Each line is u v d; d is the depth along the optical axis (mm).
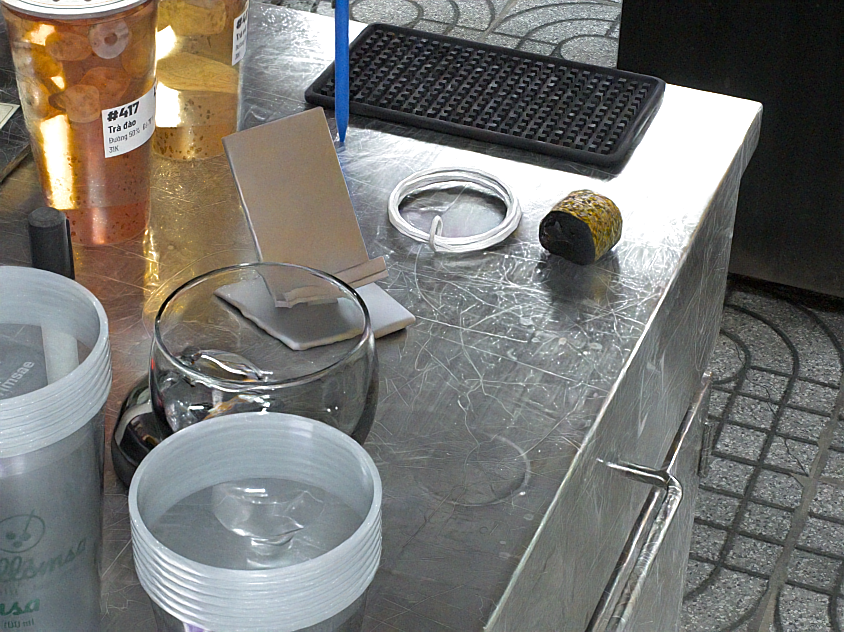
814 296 2726
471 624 867
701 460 1415
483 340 1048
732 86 2438
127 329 1049
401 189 1158
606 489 1081
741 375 2567
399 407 997
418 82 1278
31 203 1154
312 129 1043
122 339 1041
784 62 2393
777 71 2403
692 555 2270
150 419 920
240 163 1021
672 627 1488
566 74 1299
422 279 1096
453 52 1314
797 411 2504
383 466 958
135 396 934
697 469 1415
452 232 1138
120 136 1071
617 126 1235
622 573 1204
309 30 1351
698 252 1167
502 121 1244
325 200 1046
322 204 1045
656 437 1203
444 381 1017
